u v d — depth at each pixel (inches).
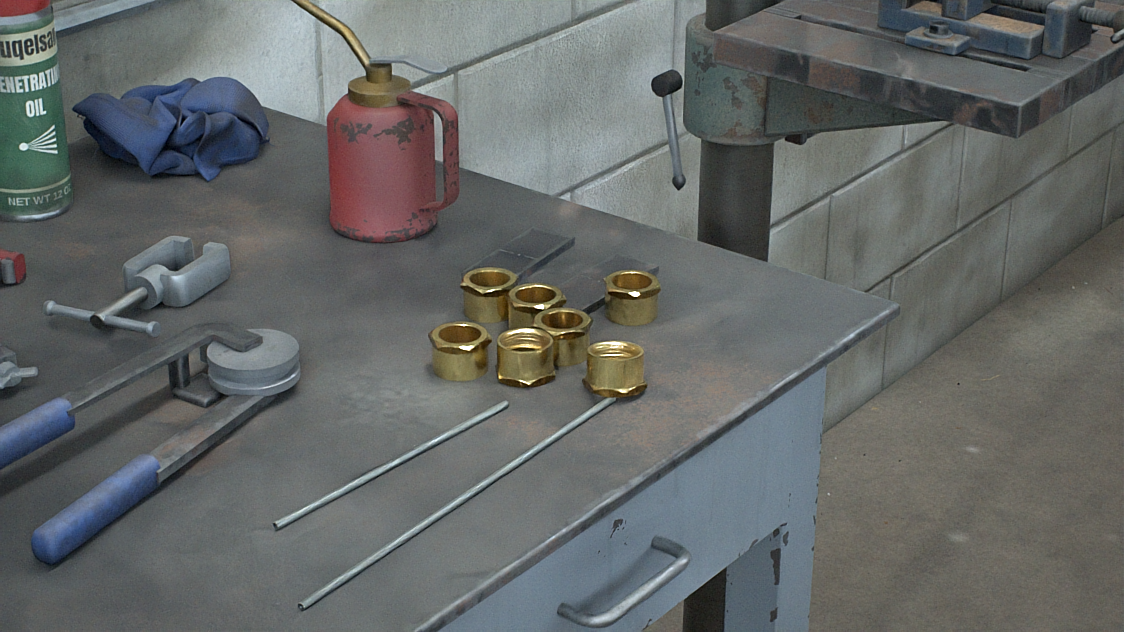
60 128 62.54
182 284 57.18
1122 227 151.57
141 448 50.49
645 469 49.66
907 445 122.19
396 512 47.84
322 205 64.25
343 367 54.40
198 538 46.78
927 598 107.63
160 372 54.09
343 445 50.66
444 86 85.56
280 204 64.31
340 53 79.85
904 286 126.60
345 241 61.78
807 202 113.52
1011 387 128.87
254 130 67.50
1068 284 142.61
